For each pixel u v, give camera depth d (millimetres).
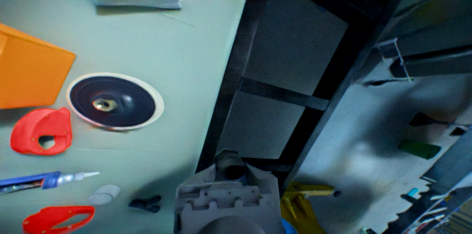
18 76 137
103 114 189
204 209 90
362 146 1478
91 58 181
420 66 811
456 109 1750
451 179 1266
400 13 855
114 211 291
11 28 147
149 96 197
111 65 190
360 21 366
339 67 427
